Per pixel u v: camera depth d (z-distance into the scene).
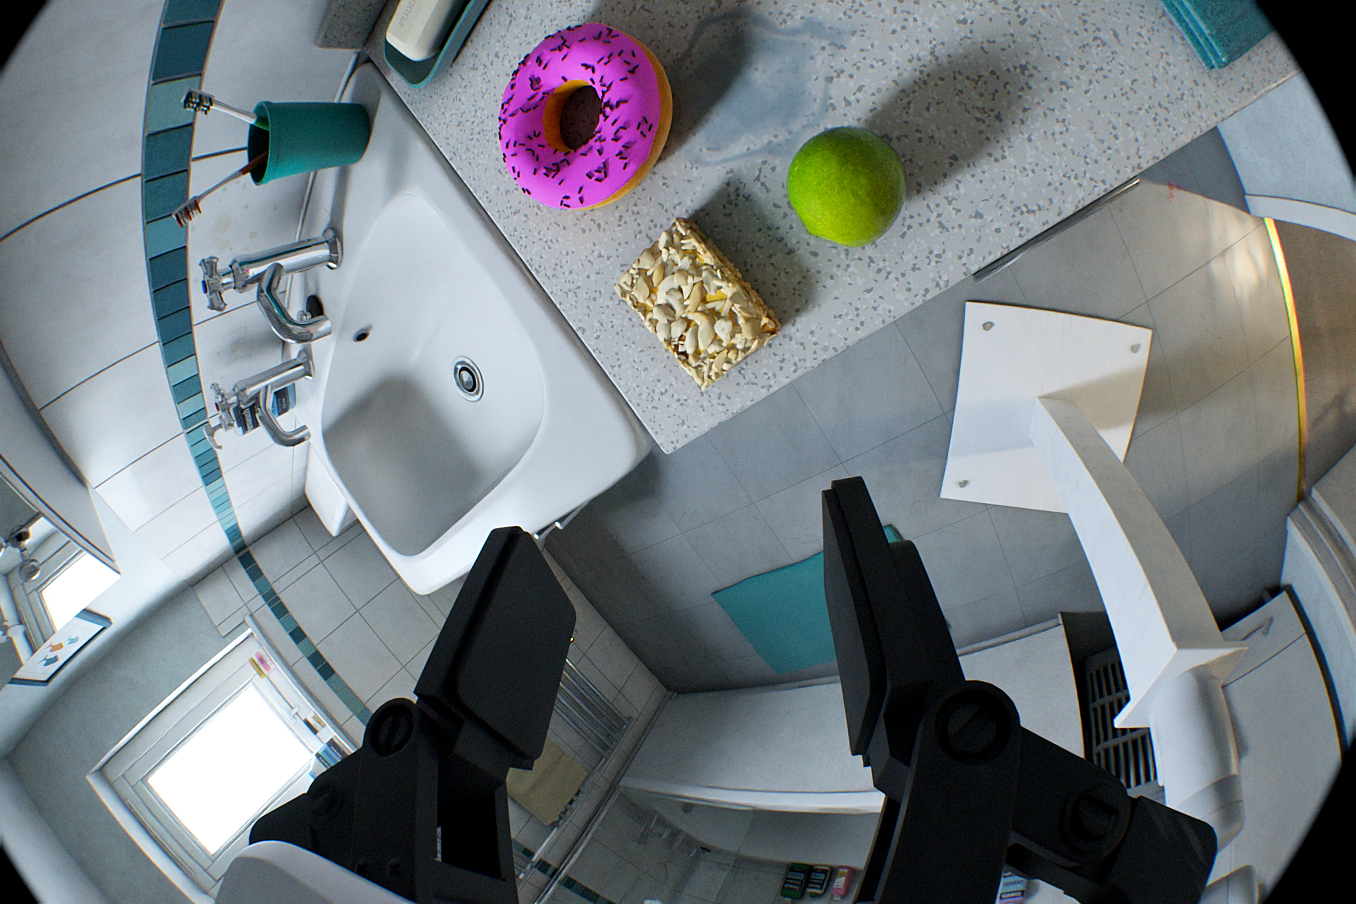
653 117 0.173
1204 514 0.590
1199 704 0.162
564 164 0.199
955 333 0.842
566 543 1.842
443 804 0.057
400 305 0.494
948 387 0.902
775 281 0.213
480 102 0.232
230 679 0.970
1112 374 0.659
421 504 0.707
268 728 1.005
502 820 0.060
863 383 1.003
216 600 0.947
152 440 0.412
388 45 0.216
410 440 0.708
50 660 0.297
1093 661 0.899
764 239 0.205
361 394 0.621
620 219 0.235
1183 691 0.190
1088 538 0.486
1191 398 0.547
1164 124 0.071
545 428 0.341
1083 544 0.500
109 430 0.310
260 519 1.024
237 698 0.972
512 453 0.586
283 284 0.454
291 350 0.540
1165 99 0.063
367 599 1.328
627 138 0.179
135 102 0.103
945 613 1.153
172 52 0.100
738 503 1.339
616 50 0.157
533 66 0.175
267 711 1.031
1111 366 0.654
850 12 0.128
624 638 1.985
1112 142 0.096
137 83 0.092
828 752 1.160
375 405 0.670
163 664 0.732
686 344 0.237
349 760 0.055
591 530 1.723
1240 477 0.485
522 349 0.508
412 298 0.498
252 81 0.190
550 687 0.084
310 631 1.143
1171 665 0.213
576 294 0.272
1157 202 0.439
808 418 1.113
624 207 0.230
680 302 0.227
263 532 1.123
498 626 0.072
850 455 1.101
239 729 0.926
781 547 1.337
